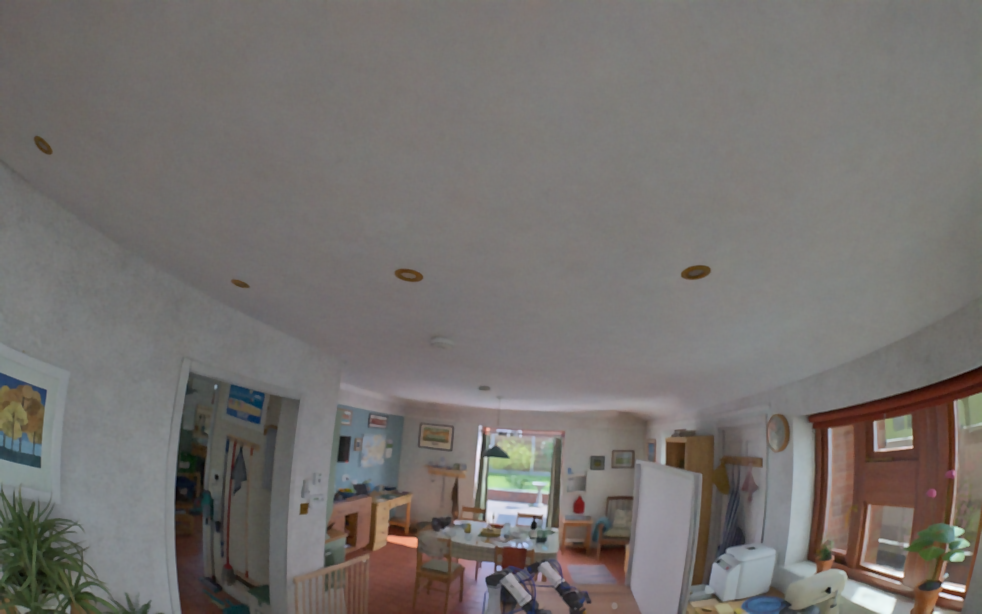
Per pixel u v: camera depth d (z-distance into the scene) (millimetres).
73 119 303
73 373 644
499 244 807
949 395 456
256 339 1697
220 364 1433
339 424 2568
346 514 3626
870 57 185
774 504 1501
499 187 615
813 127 337
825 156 376
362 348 2074
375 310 1343
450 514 5493
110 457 748
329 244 855
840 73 235
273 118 451
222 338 1456
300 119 460
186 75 330
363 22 314
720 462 2458
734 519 1929
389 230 779
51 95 217
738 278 828
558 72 378
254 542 2016
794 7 193
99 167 464
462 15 311
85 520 533
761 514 1604
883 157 311
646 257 794
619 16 288
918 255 467
